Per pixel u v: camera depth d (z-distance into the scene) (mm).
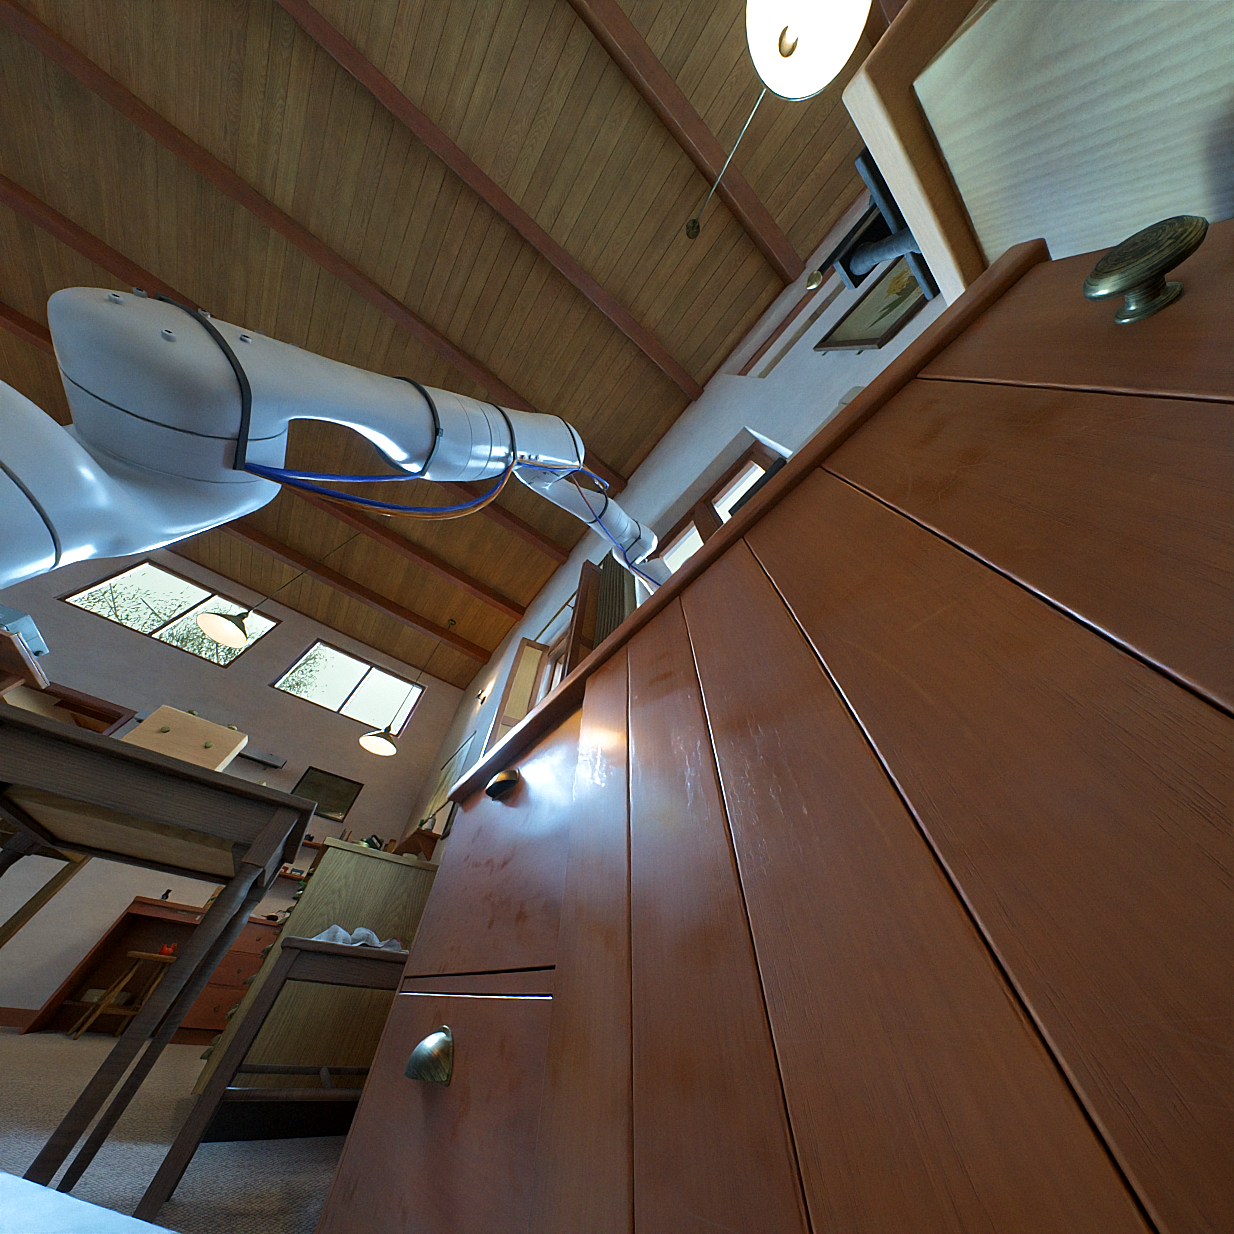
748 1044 131
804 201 2407
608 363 3128
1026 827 104
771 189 2374
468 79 2058
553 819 394
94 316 135
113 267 2475
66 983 2007
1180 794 83
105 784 661
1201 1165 59
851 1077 104
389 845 3757
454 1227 208
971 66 213
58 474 118
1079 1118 71
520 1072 237
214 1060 965
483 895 435
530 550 4397
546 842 380
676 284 2751
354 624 5219
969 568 157
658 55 1994
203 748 792
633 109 2143
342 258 2597
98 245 2442
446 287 2766
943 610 158
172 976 572
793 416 1501
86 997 2152
